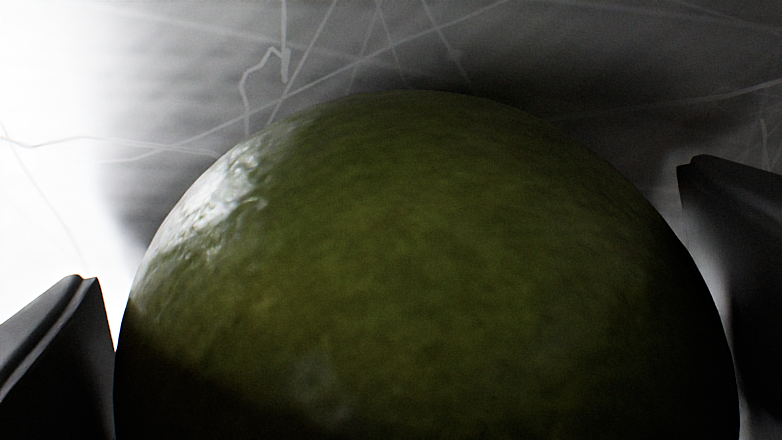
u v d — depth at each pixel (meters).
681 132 0.155
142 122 0.149
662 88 0.153
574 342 0.118
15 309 0.153
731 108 0.154
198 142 0.150
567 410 0.116
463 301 0.117
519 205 0.122
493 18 0.149
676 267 0.127
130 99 0.148
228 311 0.120
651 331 0.121
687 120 0.154
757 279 0.124
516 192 0.123
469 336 0.116
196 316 0.122
